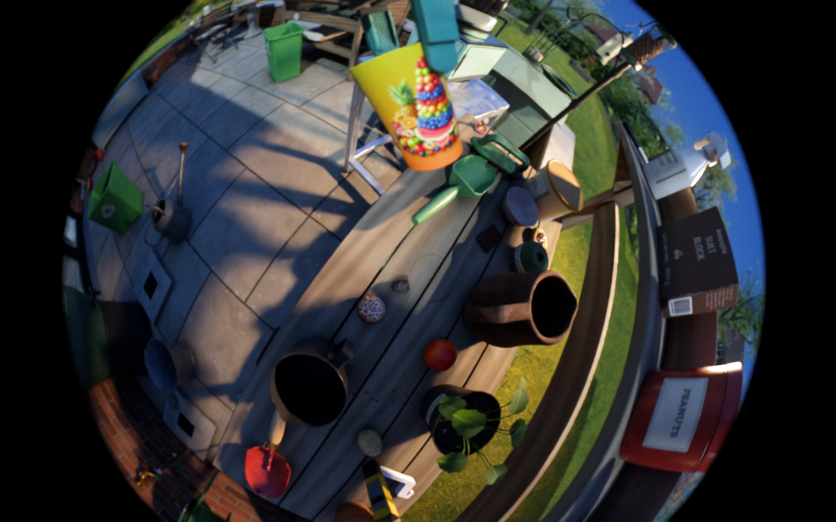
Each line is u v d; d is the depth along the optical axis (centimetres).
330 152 124.1
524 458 26.0
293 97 121.1
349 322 36.3
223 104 101.2
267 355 31.0
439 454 36.5
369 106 138.5
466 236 45.6
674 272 12.8
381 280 39.0
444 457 21.3
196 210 91.6
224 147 100.9
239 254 99.7
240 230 101.3
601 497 8.4
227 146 101.7
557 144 129.6
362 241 39.0
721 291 5.4
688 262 10.9
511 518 128.1
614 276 33.4
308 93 125.3
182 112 84.3
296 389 29.9
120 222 52.2
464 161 44.9
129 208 55.9
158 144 75.3
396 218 41.6
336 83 133.8
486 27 32.5
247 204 104.2
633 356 11.8
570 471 160.3
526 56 45.6
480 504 23.9
